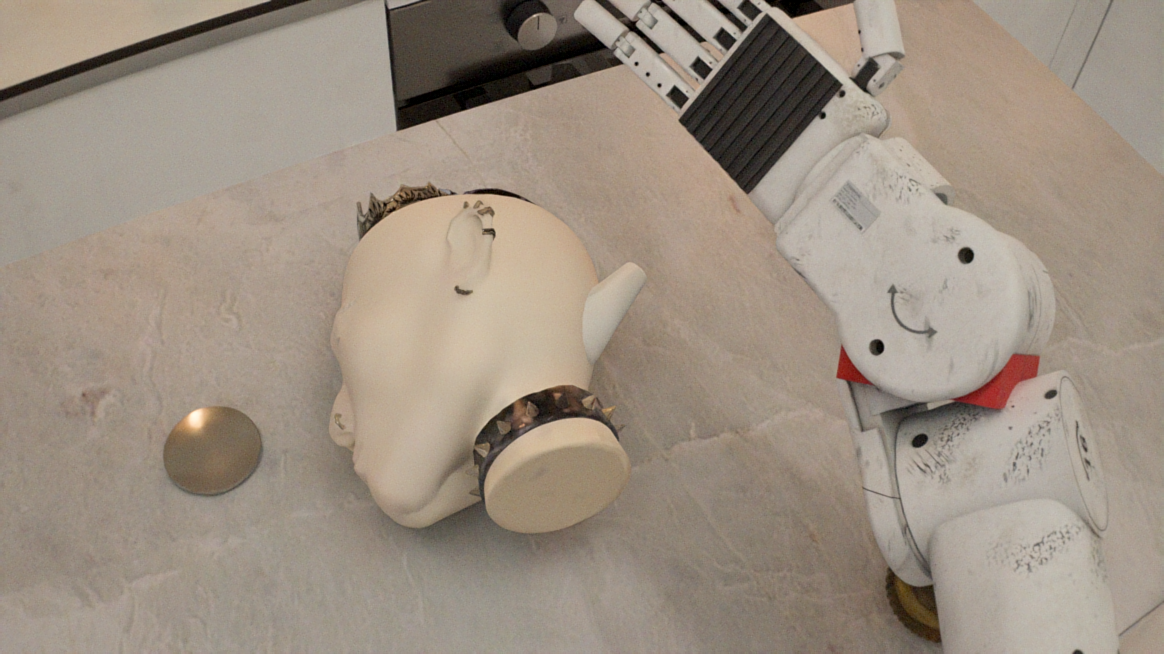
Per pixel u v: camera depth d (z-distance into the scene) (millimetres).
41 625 597
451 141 877
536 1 1015
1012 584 400
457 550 651
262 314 756
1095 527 411
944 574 426
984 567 411
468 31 1007
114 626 602
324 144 1022
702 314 777
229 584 626
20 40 809
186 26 823
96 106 853
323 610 620
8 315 742
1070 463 402
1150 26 1448
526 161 867
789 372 749
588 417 576
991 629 397
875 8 484
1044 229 854
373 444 596
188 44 875
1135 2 1456
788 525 673
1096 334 786
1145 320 798
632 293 652
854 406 461
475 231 610
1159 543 672
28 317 742
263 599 622
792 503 684
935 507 435
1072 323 791
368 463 599
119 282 768
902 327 428
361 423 607
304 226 811
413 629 617
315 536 651
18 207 882
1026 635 387
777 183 510
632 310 776
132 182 932
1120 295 813
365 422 604
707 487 688
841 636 627
